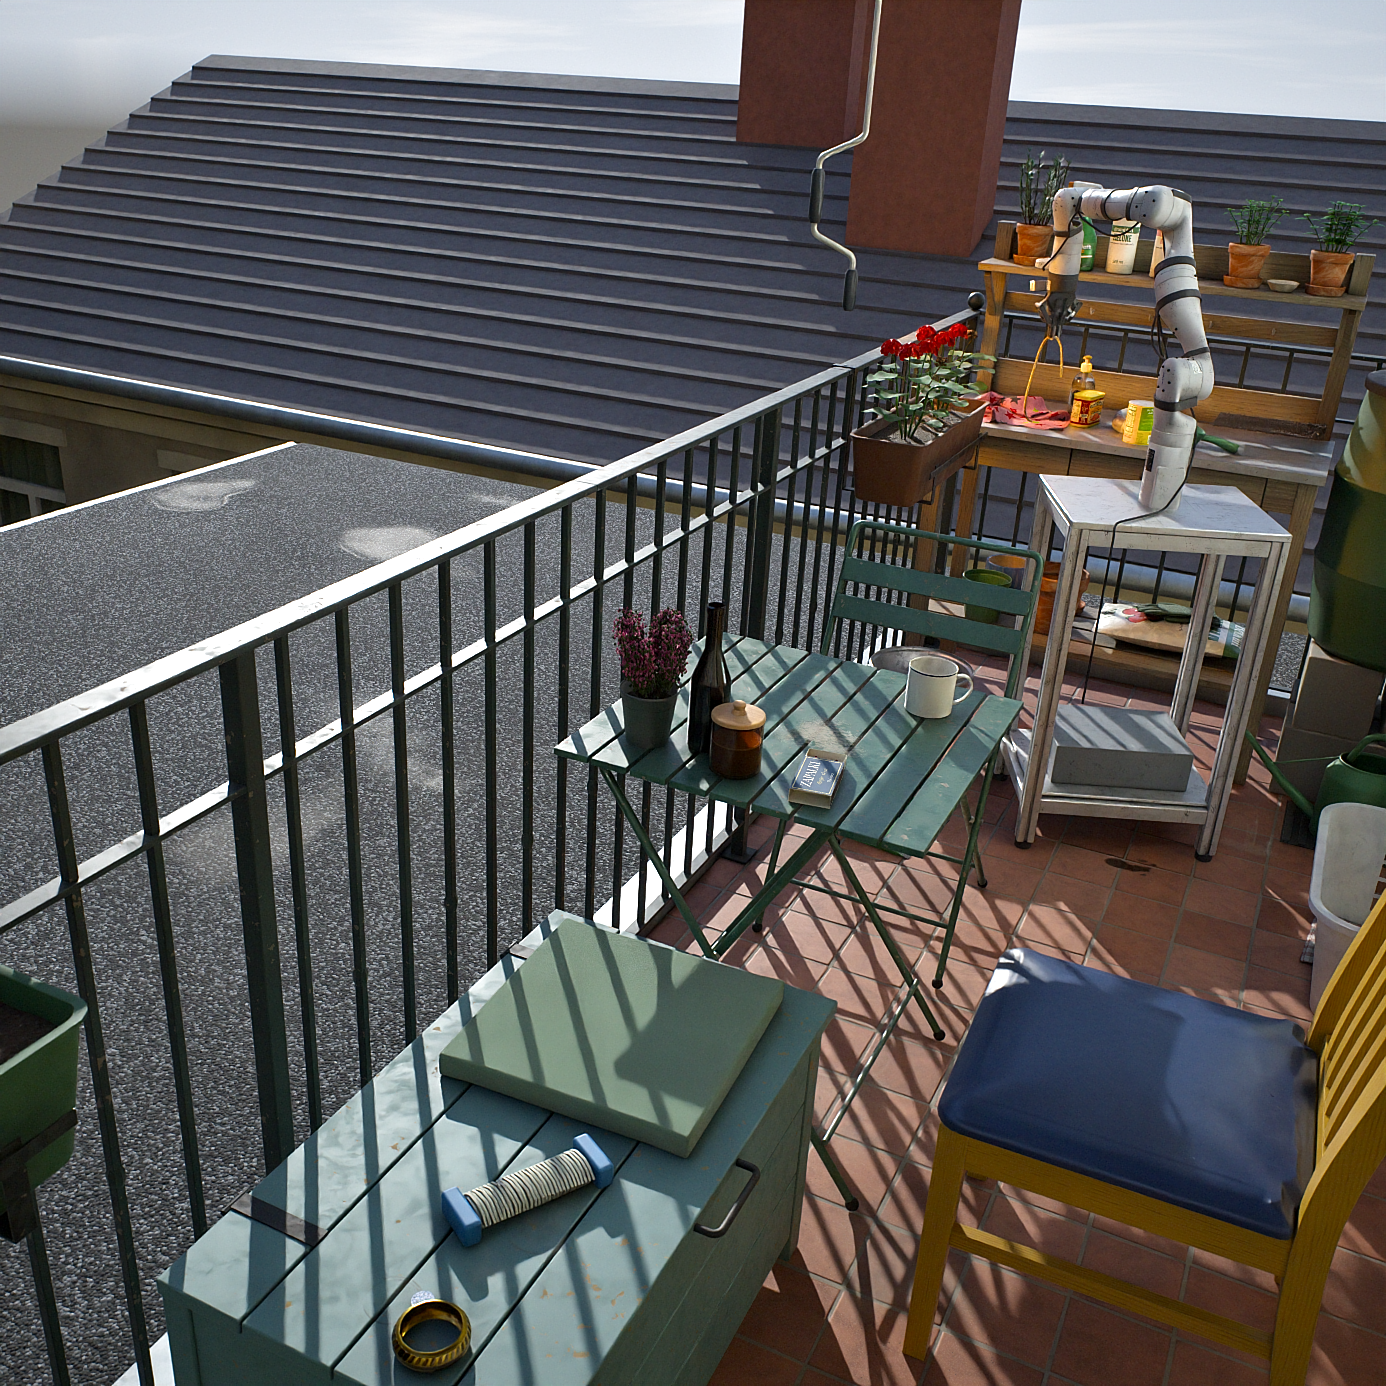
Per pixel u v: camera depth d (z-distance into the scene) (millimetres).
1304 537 3439
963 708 2352
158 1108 2317
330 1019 2552
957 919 3060
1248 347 3812
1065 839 3411
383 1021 2554
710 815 3025
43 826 3125
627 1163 1669
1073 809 3302
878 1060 2601
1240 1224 1682
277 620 1579
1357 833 3075
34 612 4287
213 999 2589
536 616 2117
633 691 2105
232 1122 2296
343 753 1764
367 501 5541
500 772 3476
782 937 2958
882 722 2282
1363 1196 2339
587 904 2547
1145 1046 1910
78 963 1425
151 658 4012
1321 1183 1628
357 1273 1498
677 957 2004
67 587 4496
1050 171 3773
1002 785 3659
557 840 2379
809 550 5247
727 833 3143
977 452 3484
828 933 2980
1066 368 3983
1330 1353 2041
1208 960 2962
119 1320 1926
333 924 2830
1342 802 3384
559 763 2317
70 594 4441
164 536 5017
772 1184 1954
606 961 1986
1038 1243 2207
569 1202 1607
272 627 1560
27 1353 1871
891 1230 2218
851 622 3677
